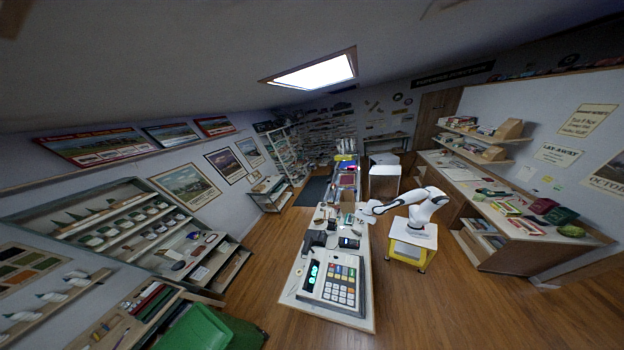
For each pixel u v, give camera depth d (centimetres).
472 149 178.8
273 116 396.2
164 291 129.4
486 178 171.5
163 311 121.4
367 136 491.7
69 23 32.7
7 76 44.7
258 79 106.3
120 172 142.9
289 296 101.8
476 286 144.1
